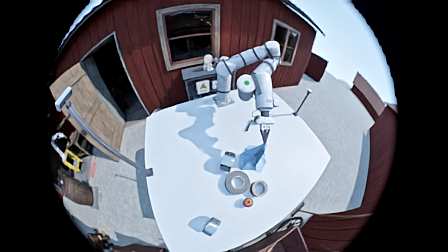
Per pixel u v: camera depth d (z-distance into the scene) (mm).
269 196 476
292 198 439
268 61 533
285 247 341
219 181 554
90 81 680
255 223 372
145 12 564
